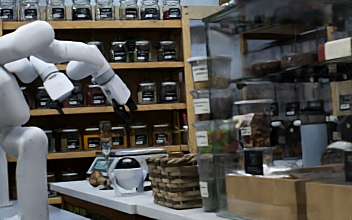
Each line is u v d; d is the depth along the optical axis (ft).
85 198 7.321
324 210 3.538
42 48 6.219
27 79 8.203
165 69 13.305
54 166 12.635
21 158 6.142
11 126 6.235
